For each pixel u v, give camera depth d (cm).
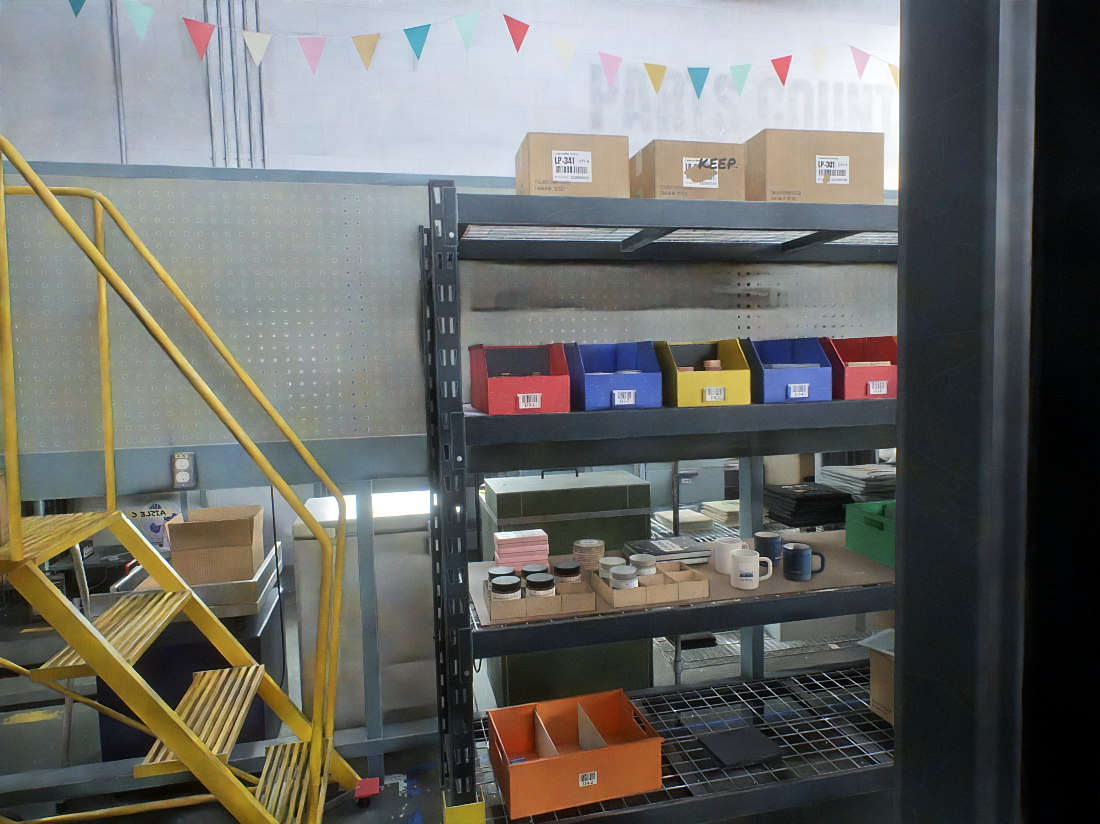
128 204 206.2
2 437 202.7
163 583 207.0
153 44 460.2
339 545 217.6
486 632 175.6
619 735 224.6
